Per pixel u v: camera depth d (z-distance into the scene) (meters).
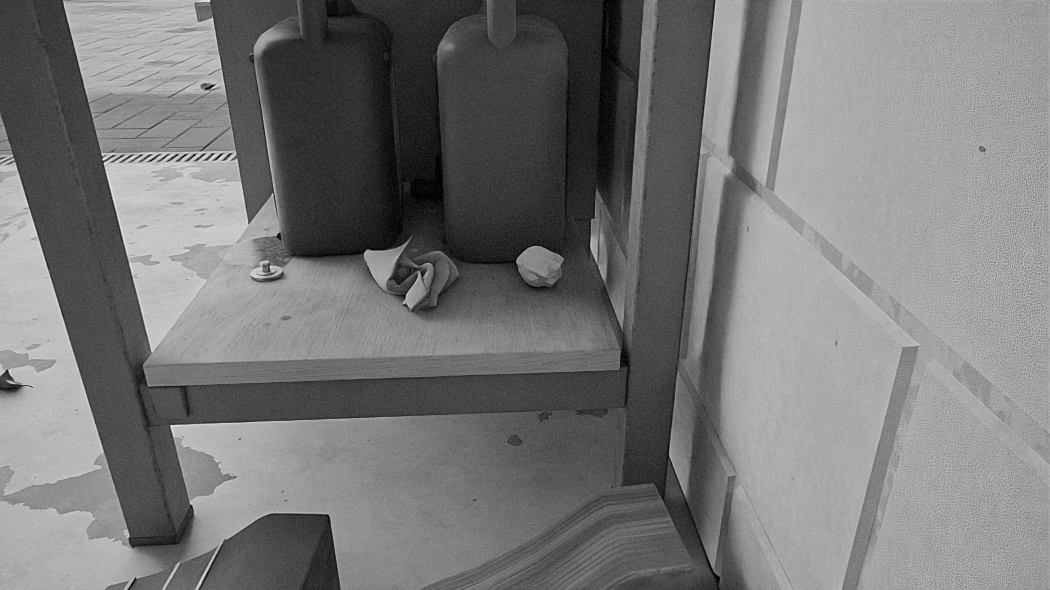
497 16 0.647
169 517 0.635
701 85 0.505
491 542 0.650
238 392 0.591
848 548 0.383
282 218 0.744
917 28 0.310
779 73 0.452
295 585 0.499
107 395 0.579
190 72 2.824
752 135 0.500
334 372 0.584
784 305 0.456
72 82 0.499
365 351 0.589
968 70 0.279
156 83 2.620
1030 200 0.250
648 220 0.545
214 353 0.587
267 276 0.708
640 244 0.554
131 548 0.643
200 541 0.651
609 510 0.564
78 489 0.711
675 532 0.543
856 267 0.377
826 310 0.400
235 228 1.337
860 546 0.377
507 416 0.818
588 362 0.596
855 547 0.378
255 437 0.784
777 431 0.472
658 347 0.593
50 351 0.945
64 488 0.713
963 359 0.295
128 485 0.617
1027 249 0.252
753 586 0.523
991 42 0.266
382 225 0.755
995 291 0.268
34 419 0.813
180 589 0.551
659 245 0.555
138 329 0.584
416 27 0.909
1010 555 0.264
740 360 0.536
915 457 0.320
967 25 0.279
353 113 0.699
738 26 0.520
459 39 0.663
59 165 0.500
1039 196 0.246
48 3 0.474
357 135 0.708
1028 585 0.255
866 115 0.353
